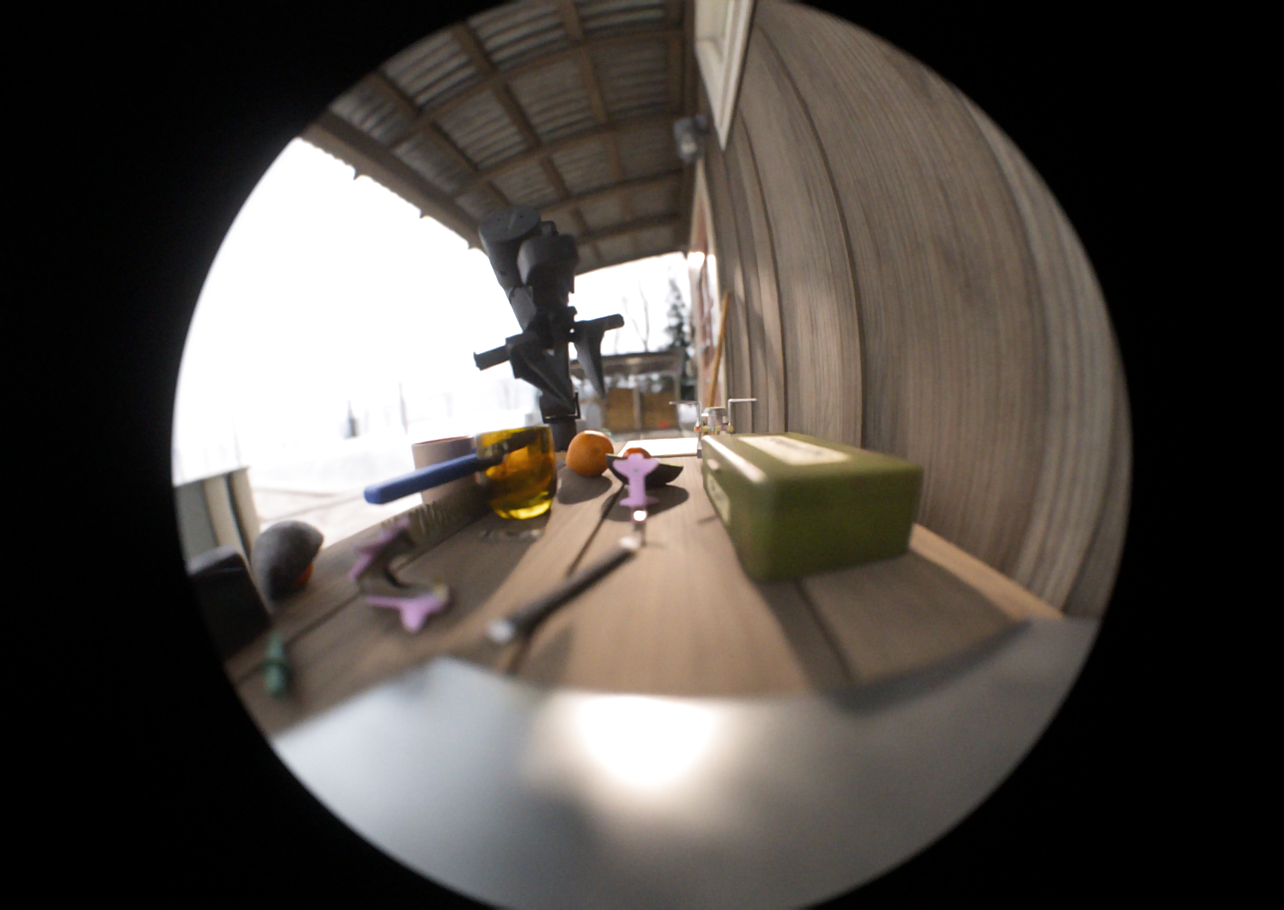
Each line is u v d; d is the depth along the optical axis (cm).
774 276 47.7
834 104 14.4
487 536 20.7
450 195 106.7
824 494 12.8
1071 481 5.3
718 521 22.7
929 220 12.2
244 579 5.0
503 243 19.6
